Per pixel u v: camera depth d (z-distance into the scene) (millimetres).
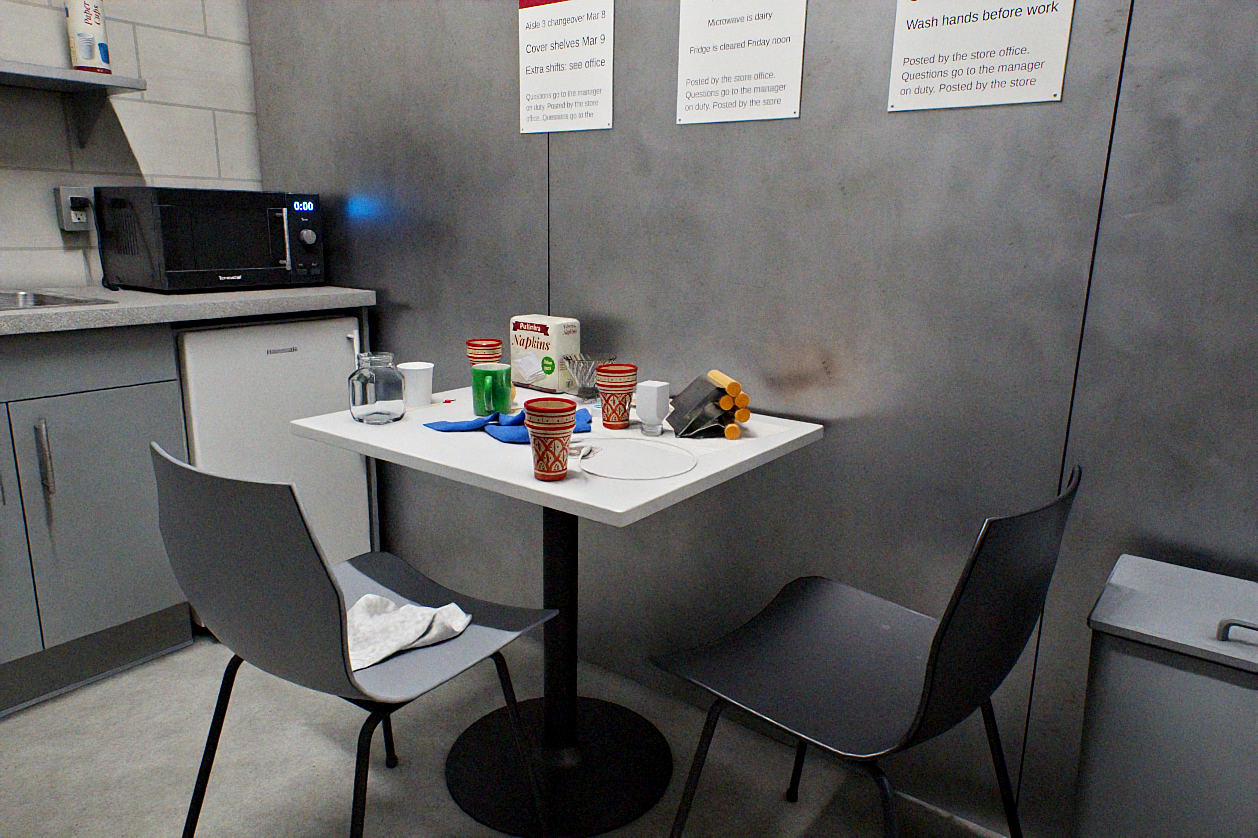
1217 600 1212
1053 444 1463
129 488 2047
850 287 1631
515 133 2073
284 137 2641
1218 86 1249
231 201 2304
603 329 2013
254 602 1161
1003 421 1506
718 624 1960
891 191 1553
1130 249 1348
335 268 2603
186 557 1247
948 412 1560
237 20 2638
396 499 2621
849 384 1666
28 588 1911
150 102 2478
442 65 2181
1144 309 1350
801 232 1671
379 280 2485
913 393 1593
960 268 1504
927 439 1592
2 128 2215
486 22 2067
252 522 1104
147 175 2501
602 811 1663
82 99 2298
